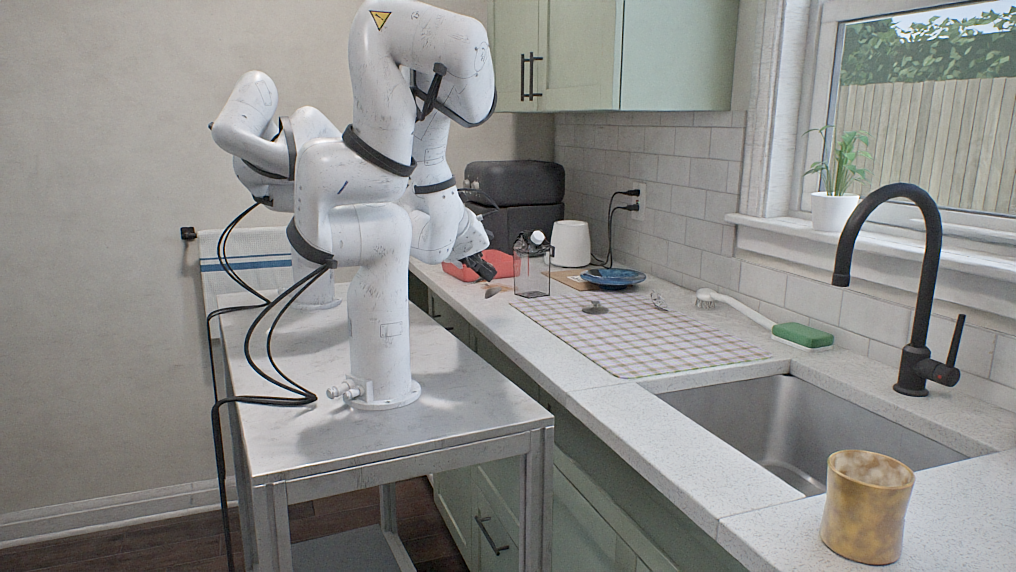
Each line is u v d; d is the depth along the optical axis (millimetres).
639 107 1579
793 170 1586
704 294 1665
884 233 1373
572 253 2115
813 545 751
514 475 1555
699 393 1279
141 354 2270
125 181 2135
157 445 2357
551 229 2269
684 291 1851
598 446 1130
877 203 1033
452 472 2082
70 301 2160
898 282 1264
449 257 1350
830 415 1252
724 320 1586
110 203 2135
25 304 2118
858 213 1032
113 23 2028
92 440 2279
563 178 2260
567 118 2479
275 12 2172
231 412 1796
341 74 2284
